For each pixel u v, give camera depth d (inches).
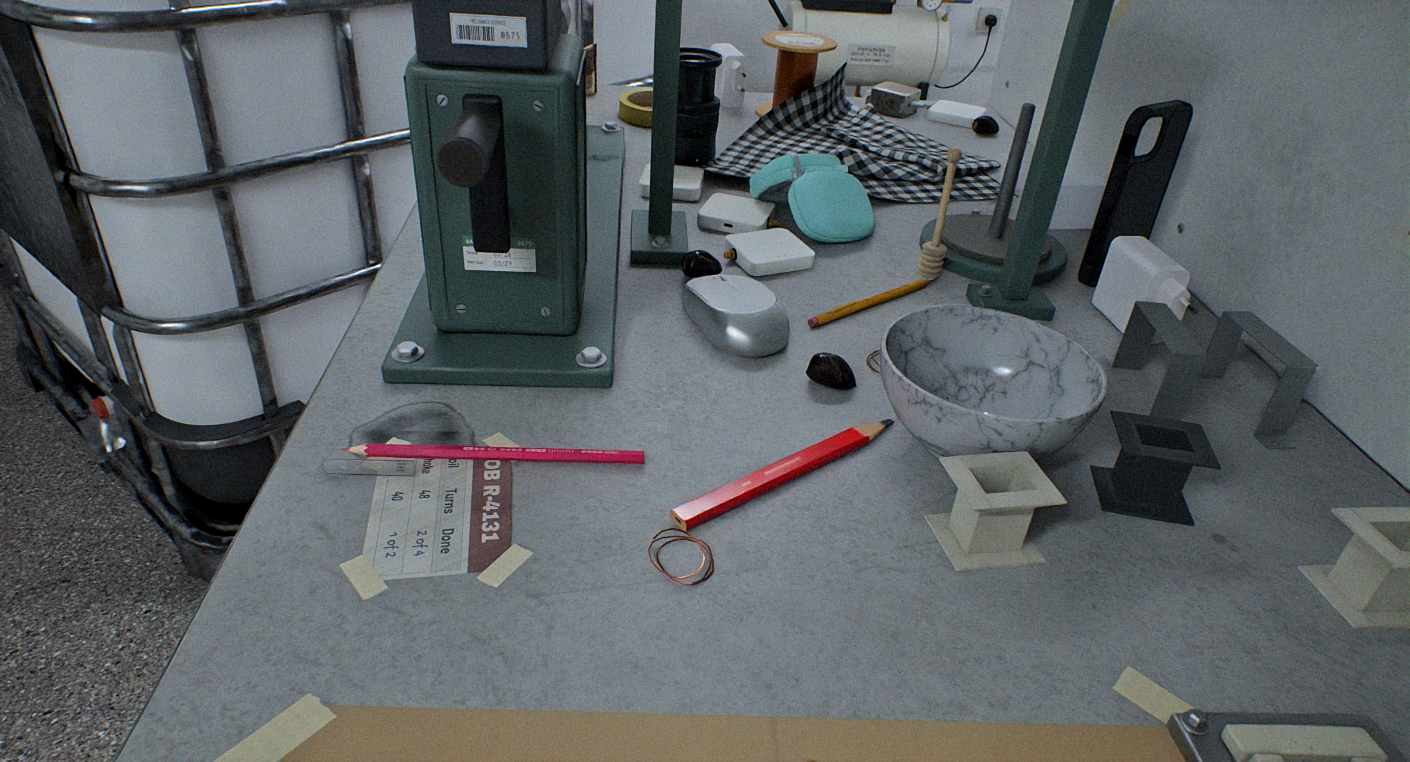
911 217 35.32
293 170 53.02
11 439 75.81
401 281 28.22
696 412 23.31
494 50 20.50
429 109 21.32
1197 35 31.19
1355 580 18.84
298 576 17.78
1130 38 35.42
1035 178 26.74
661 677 16.30
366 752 14.66
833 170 33.32
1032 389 23.23
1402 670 17.61
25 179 52.87
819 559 19.08
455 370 23.37
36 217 54.66
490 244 21.74
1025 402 23.21
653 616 17.48
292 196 54.83
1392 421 22.91
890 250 32.59
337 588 17.58
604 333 25.28
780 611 17.79
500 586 17.88
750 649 16.96
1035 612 18.23
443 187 22.35
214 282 53.54
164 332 52.44
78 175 48.19
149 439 59.48
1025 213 27.35
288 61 51.44
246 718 15.07
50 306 68.41
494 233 21.59
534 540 19.01
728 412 23.40
